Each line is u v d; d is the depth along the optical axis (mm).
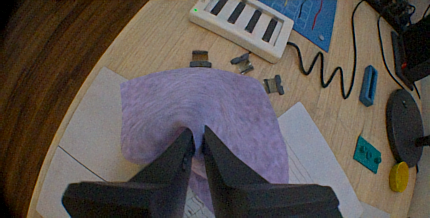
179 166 83
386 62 370
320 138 276
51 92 949
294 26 315
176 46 262
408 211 306
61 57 1008
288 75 289
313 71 303
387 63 370
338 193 261
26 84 904
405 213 293
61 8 1071
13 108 843
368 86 306
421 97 406
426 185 290
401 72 364
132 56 246
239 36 263
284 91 281
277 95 277
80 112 212
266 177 186
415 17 489
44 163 186
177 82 206
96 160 205
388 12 396
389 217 277
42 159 850
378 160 281
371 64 350
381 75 352
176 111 125
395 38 397
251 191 52
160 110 147
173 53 259
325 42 324
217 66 268
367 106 313
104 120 218
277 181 192
